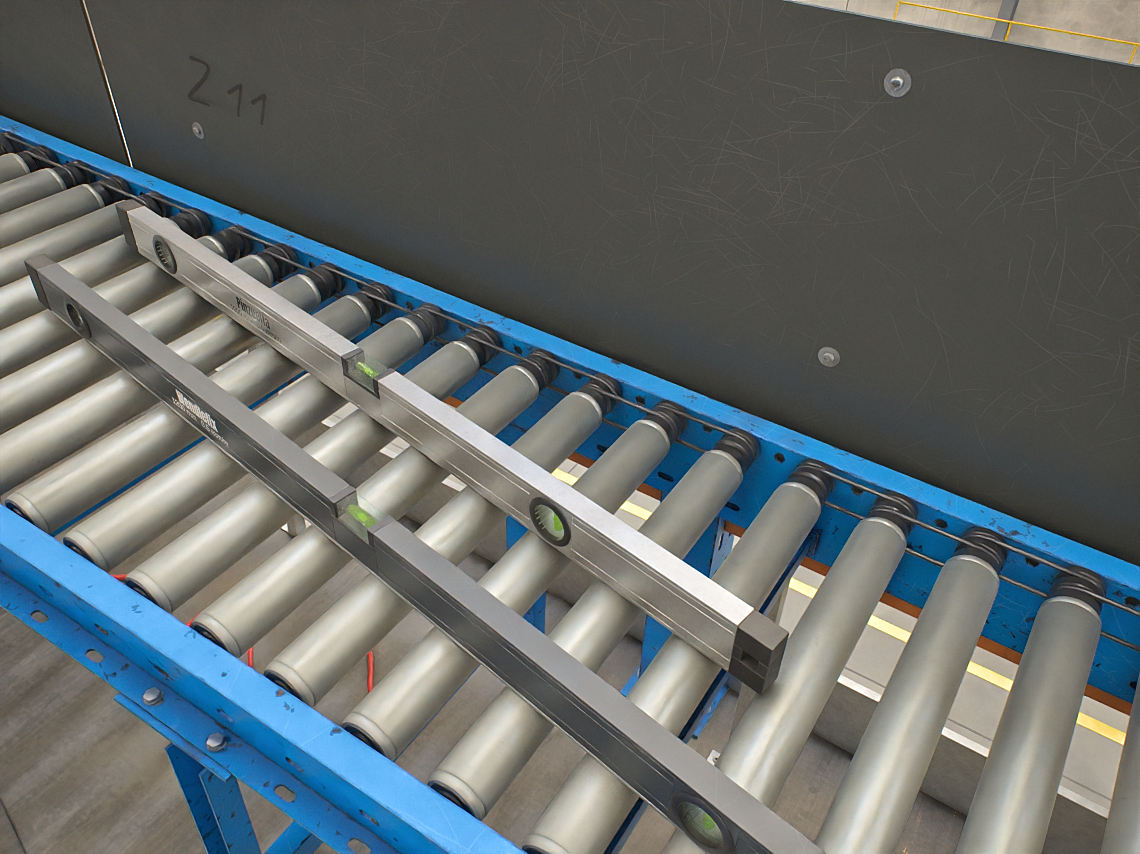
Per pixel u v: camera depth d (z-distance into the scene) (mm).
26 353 1095
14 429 963
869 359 955
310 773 806
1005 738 734
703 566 1343
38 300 1177
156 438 973
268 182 1337
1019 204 801
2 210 1359
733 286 999
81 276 1215
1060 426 881
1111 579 866
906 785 697
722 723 1592
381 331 1120
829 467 968
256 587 813
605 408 1052
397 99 1119
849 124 843
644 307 1080
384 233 1257
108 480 936
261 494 901
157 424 979
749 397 1065
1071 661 783
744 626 724
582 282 1111
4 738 1534
